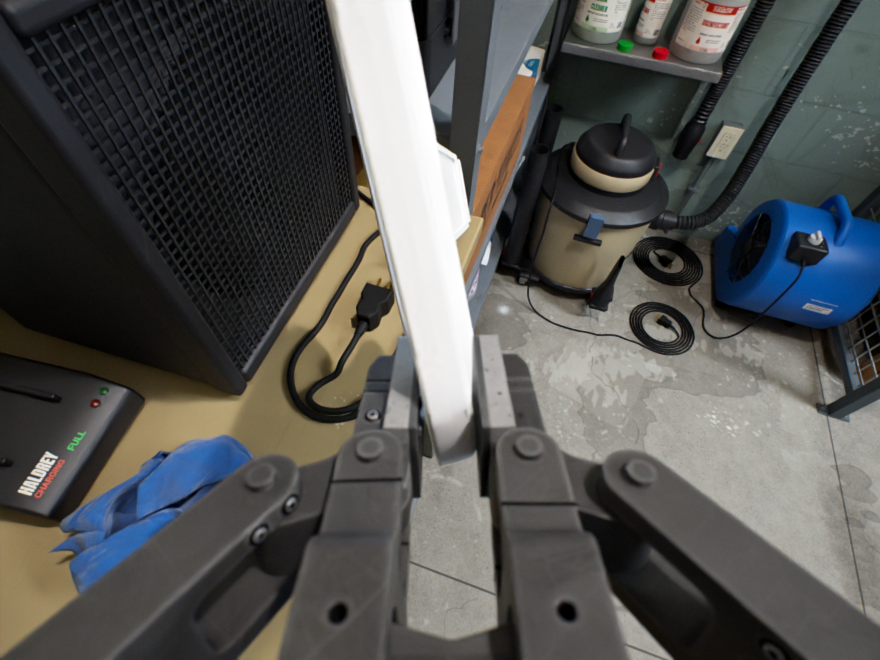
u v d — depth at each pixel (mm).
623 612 1123
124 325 360
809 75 1267
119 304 329
